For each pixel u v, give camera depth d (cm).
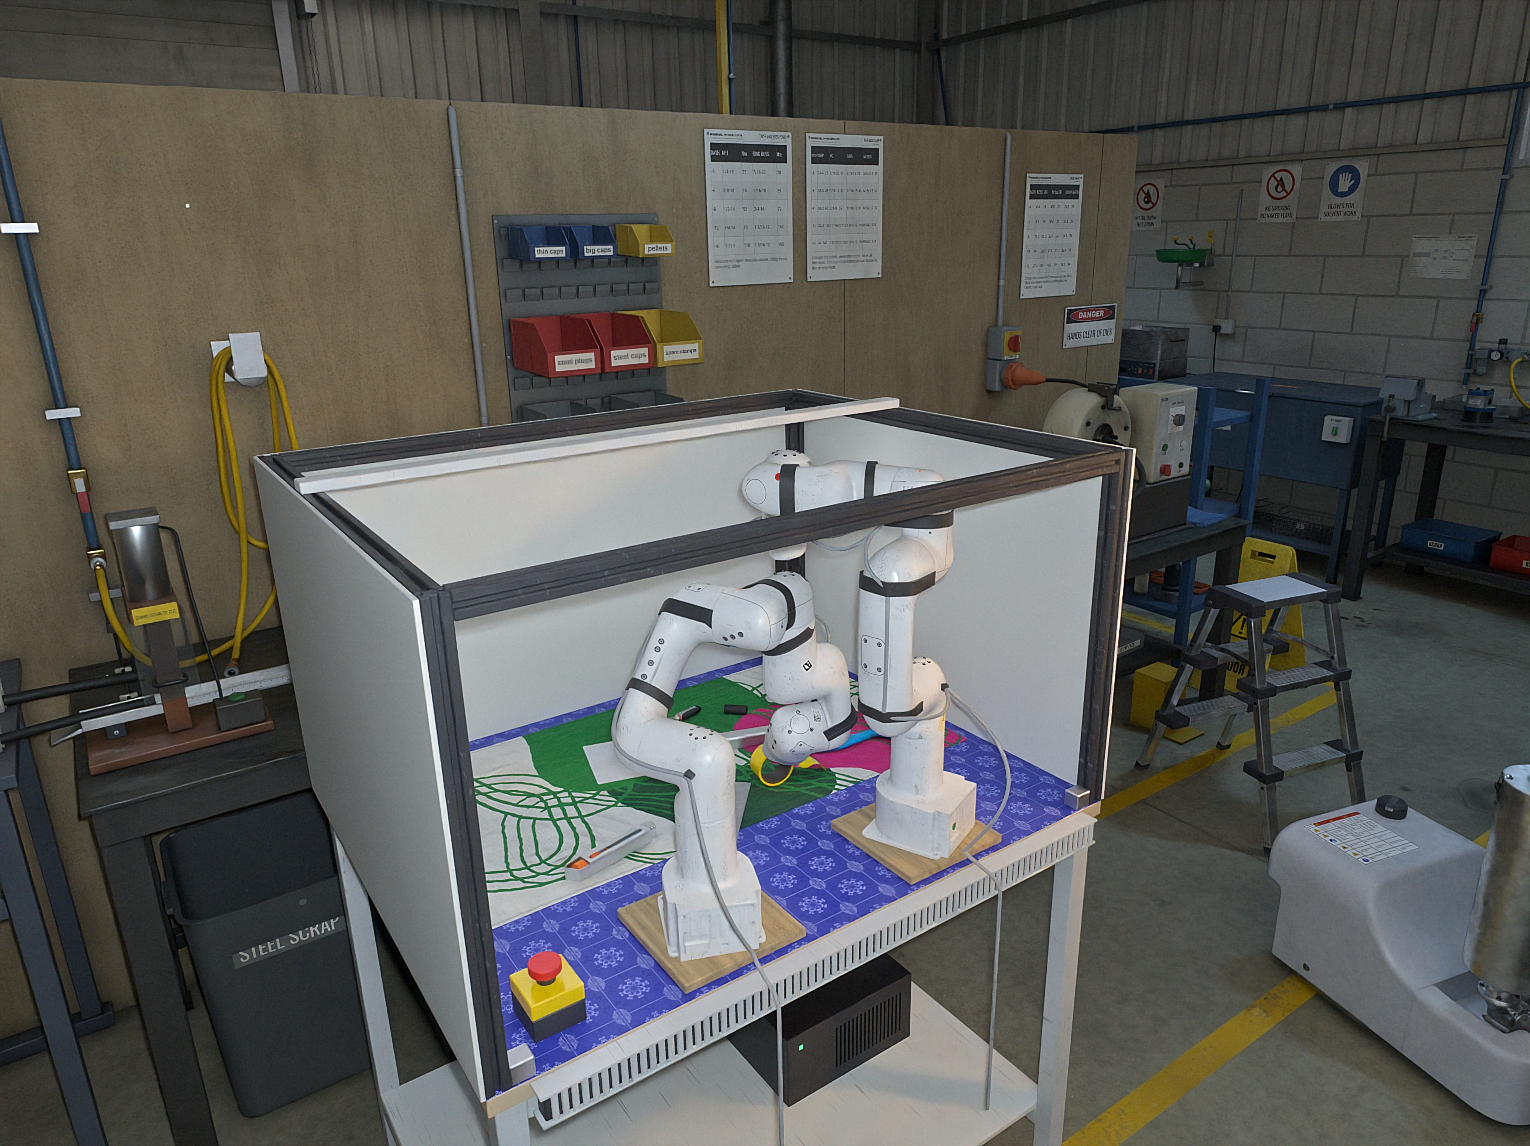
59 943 239.4
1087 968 257.5
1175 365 599.0
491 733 195.4
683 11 648.1
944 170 332.3
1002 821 163.1
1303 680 304.0
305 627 149.2
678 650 139.8
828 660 148.0
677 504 206.7
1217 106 584.4
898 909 143.0
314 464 162.6
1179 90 603.8
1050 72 675.0
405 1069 231.0
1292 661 408.3
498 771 181.9
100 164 208.0
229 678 202.7
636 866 153.5
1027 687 177.6
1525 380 488.4
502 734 195.7
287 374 237.2
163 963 183.0
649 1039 120.9
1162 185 623.4
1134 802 330.9
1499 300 491.0
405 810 115.1
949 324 350.0
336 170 232.5
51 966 182.1
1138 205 639.4
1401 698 398.7
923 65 747.3
